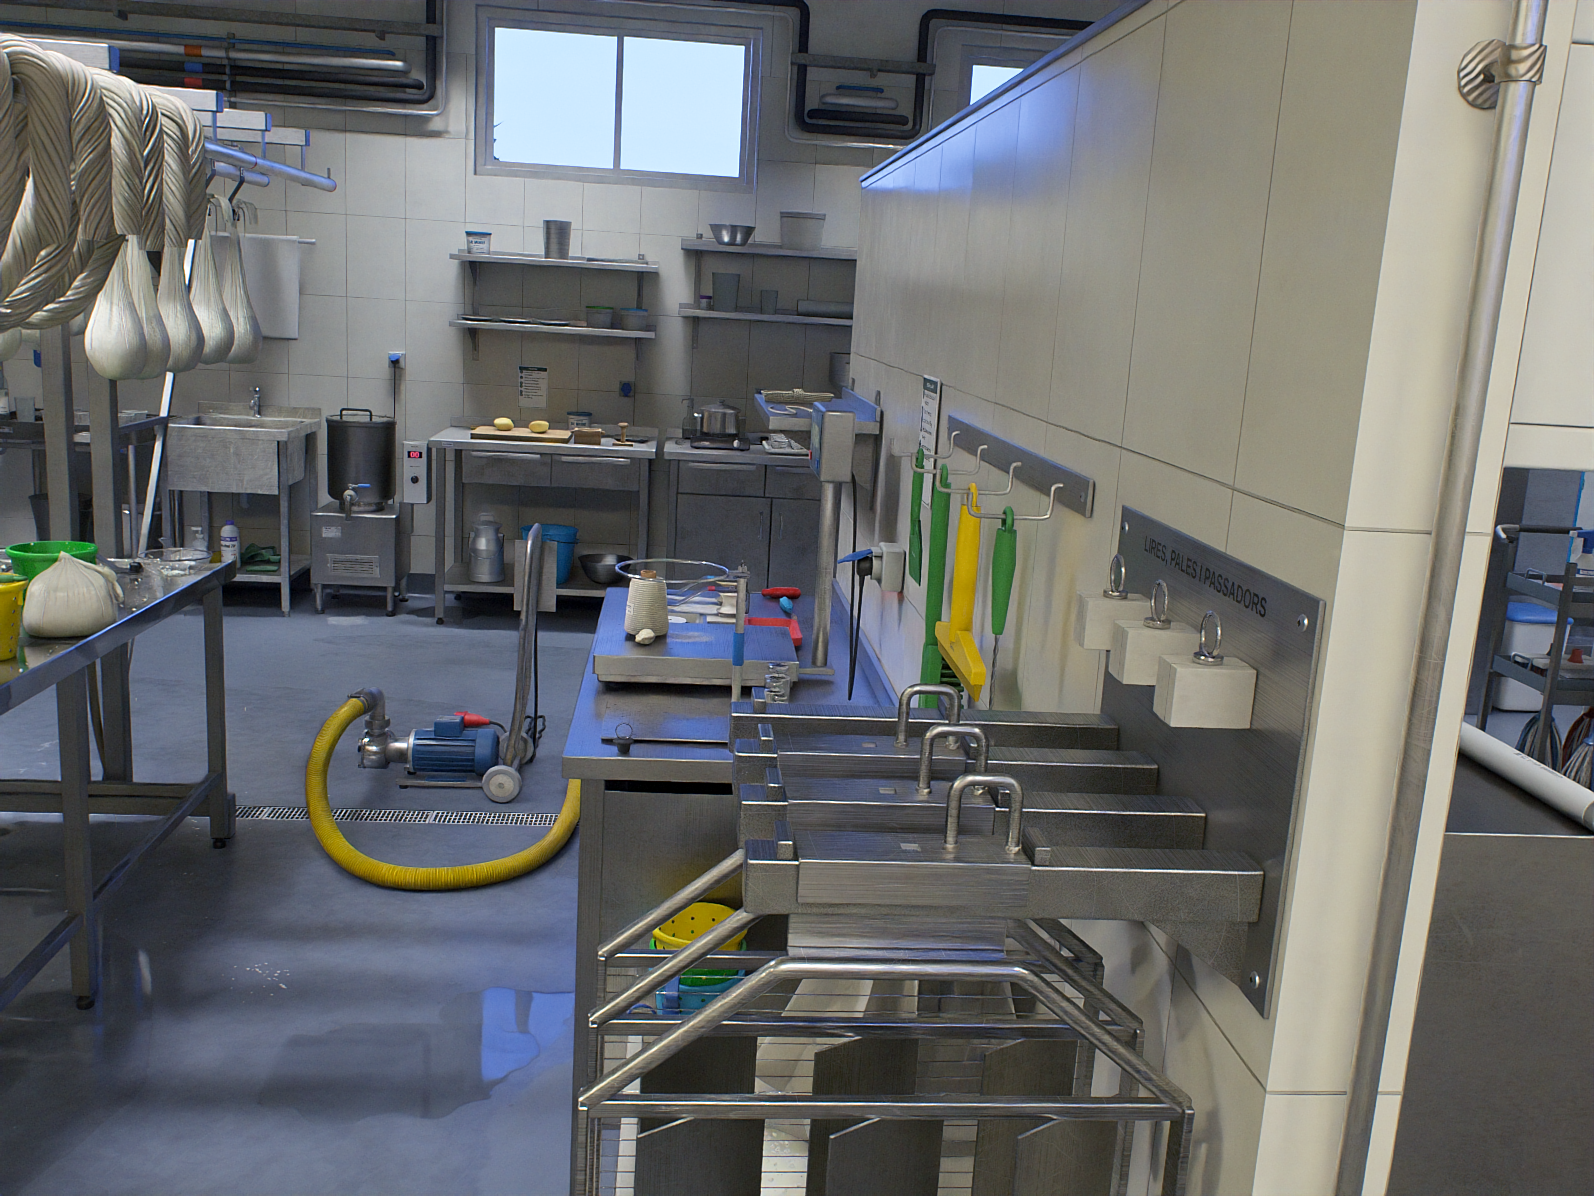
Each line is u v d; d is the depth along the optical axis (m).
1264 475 1.038
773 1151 2.299
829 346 7.390
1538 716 4.914
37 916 3.594
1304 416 0.976
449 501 7.387
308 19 6.741
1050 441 1.642
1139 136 1.360
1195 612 1.151
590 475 6.784
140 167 2.910
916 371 2.602
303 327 7.141
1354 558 0.915
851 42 7.083
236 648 6.222
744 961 1.239
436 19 6.893
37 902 3.672
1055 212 1.661
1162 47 1.304
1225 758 1.077
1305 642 0.949
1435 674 0.889
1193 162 1.211
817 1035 1.134
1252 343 1.070
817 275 7.308
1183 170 1.235
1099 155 1.491
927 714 1.328
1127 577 1.327
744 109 7.153
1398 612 0.926
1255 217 1.074
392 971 3.423
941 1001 1.712
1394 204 0.869
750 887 0.964
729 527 6.896
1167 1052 1.187
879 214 3.195
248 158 3.843
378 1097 2.895
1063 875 0.982
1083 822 1.100
